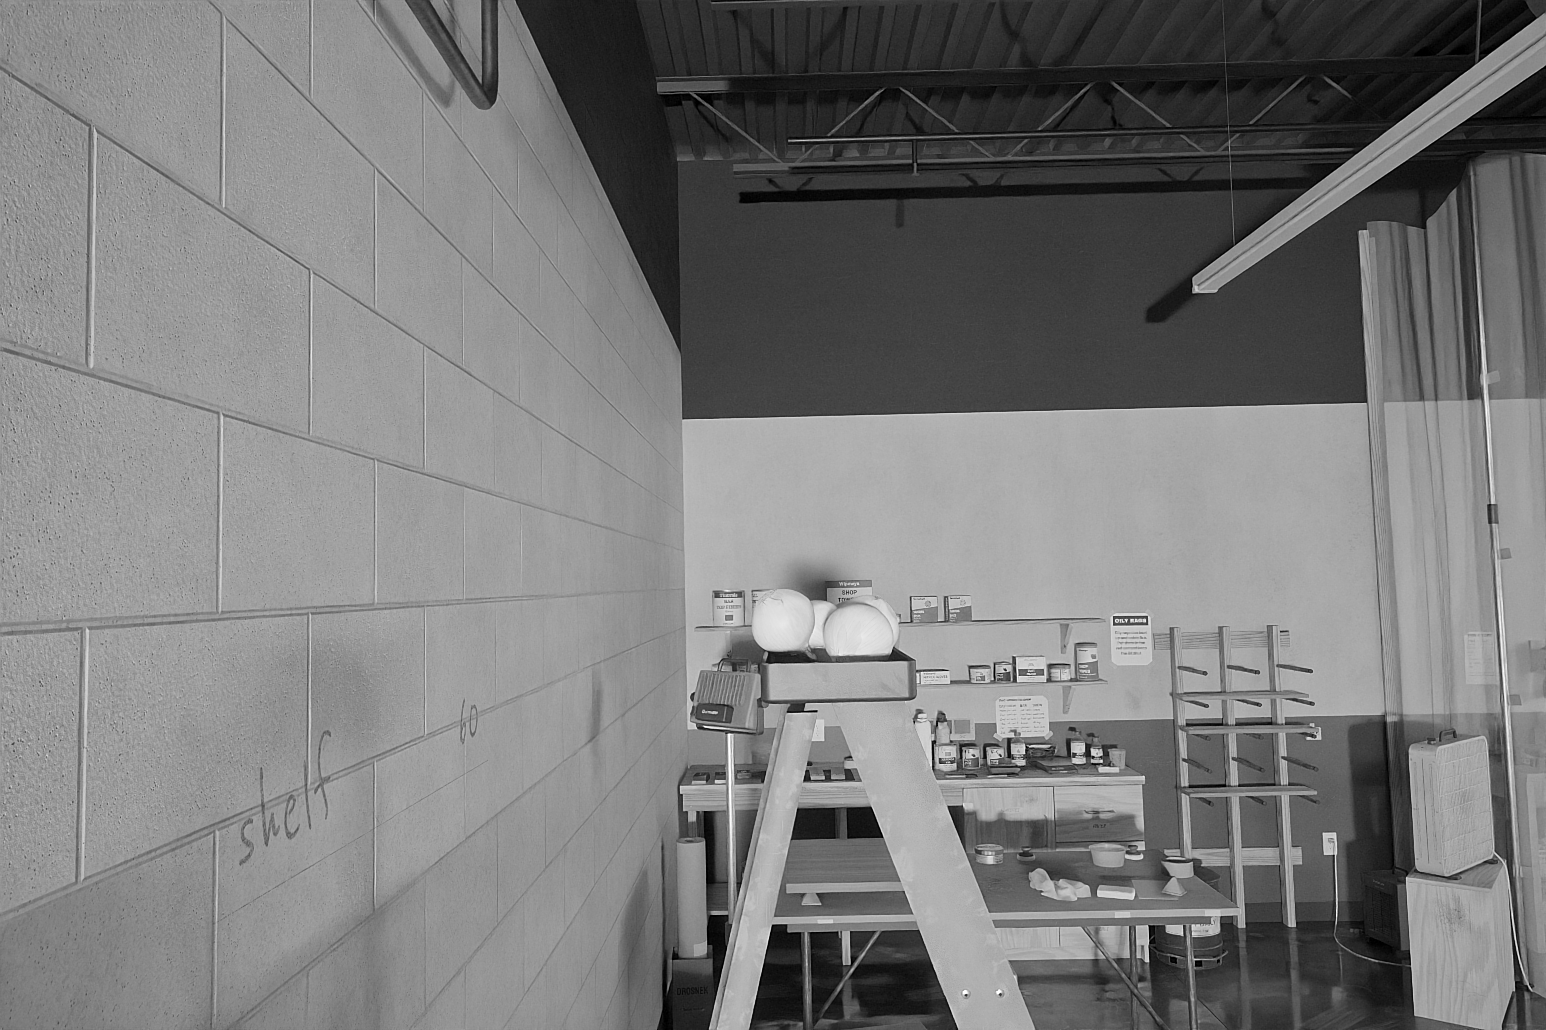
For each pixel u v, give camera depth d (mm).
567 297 2856
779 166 5093
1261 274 6019
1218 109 5634
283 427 1220
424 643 1674
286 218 1240
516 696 2228
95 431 889
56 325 844
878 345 6011
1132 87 5393
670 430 5364
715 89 5119
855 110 5116
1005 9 4624
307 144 1301
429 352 1730
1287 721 5864
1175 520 5937
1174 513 5939
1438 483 5939
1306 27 4767
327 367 1342
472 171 1998
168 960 975
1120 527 5937
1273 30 4863
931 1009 4715
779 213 6062
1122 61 5118
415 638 1634
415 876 1612
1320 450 5955
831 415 5988
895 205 6060
